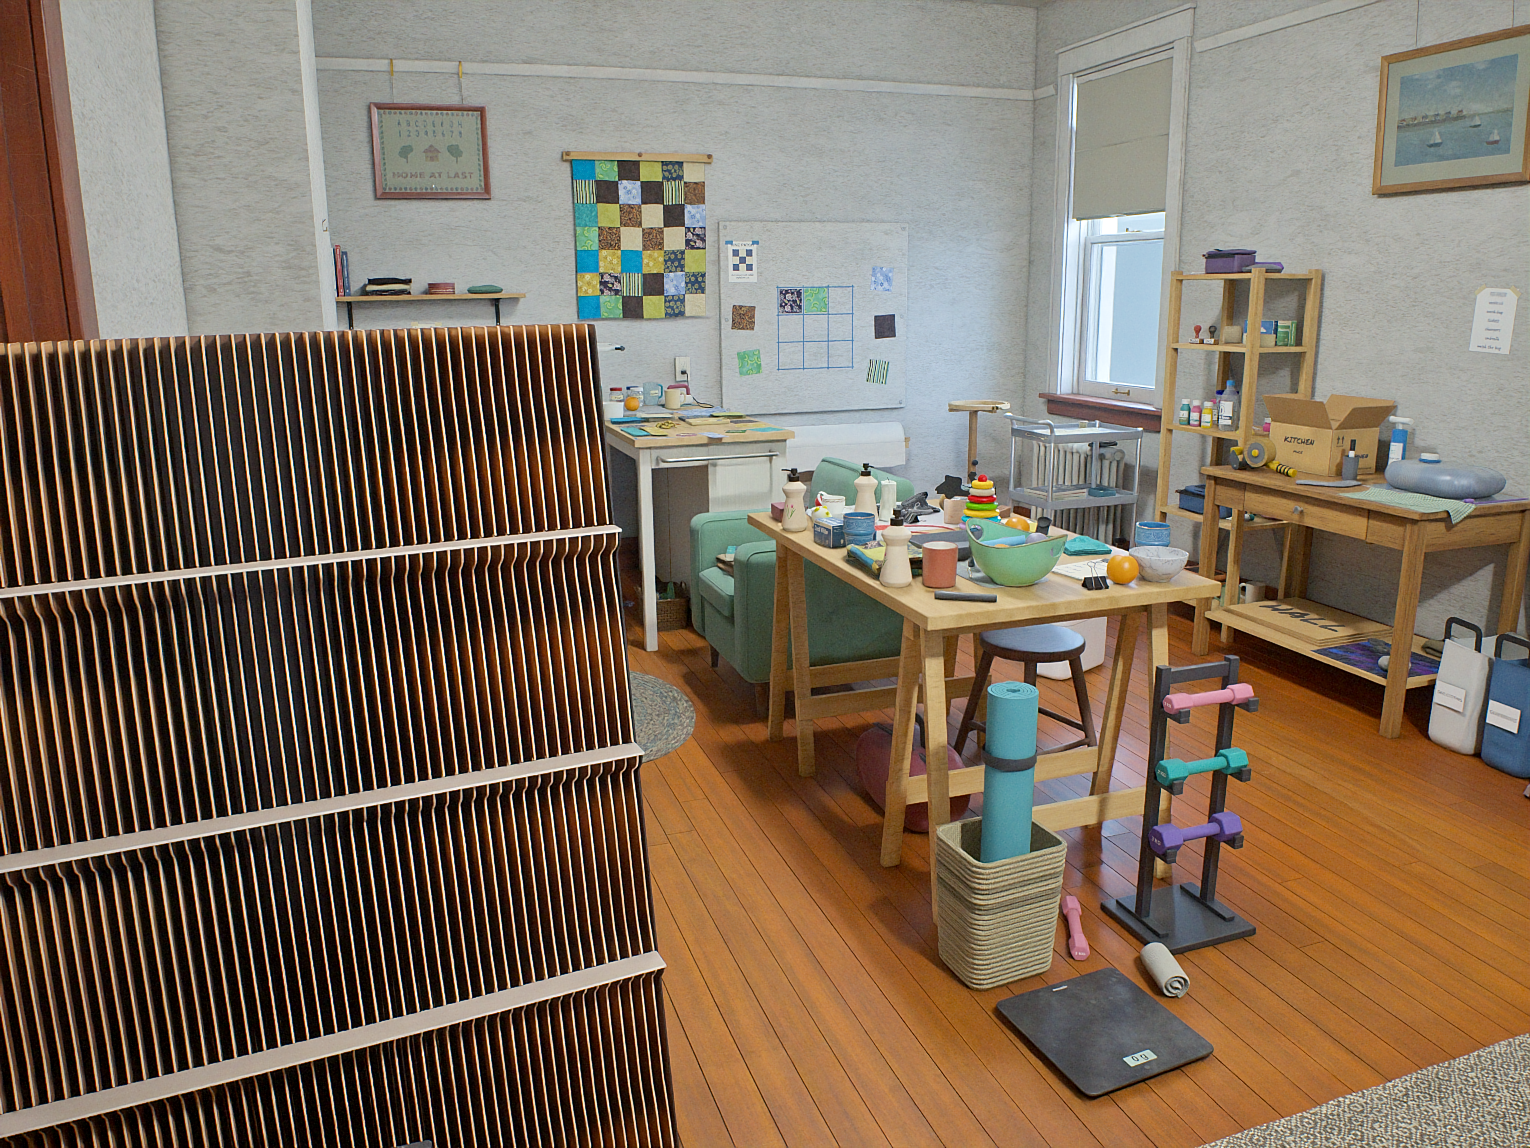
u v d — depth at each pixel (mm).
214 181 2638
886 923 2499
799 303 5764
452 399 1504
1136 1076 1947
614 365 5563
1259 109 4448
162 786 1347
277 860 1619
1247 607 4222
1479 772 3202
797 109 5566
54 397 1336
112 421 1408
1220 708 2397
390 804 1466
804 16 5471
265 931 1467
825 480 3962
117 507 1385
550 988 1552
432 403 1548
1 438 1282
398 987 1512
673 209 5445
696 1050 2079
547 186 5268
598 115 5269
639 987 1653
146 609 1407
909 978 2293
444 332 1502
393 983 1617
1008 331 6225
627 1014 1666
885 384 6021
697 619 4156
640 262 5457
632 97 5299
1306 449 3999
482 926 1571
